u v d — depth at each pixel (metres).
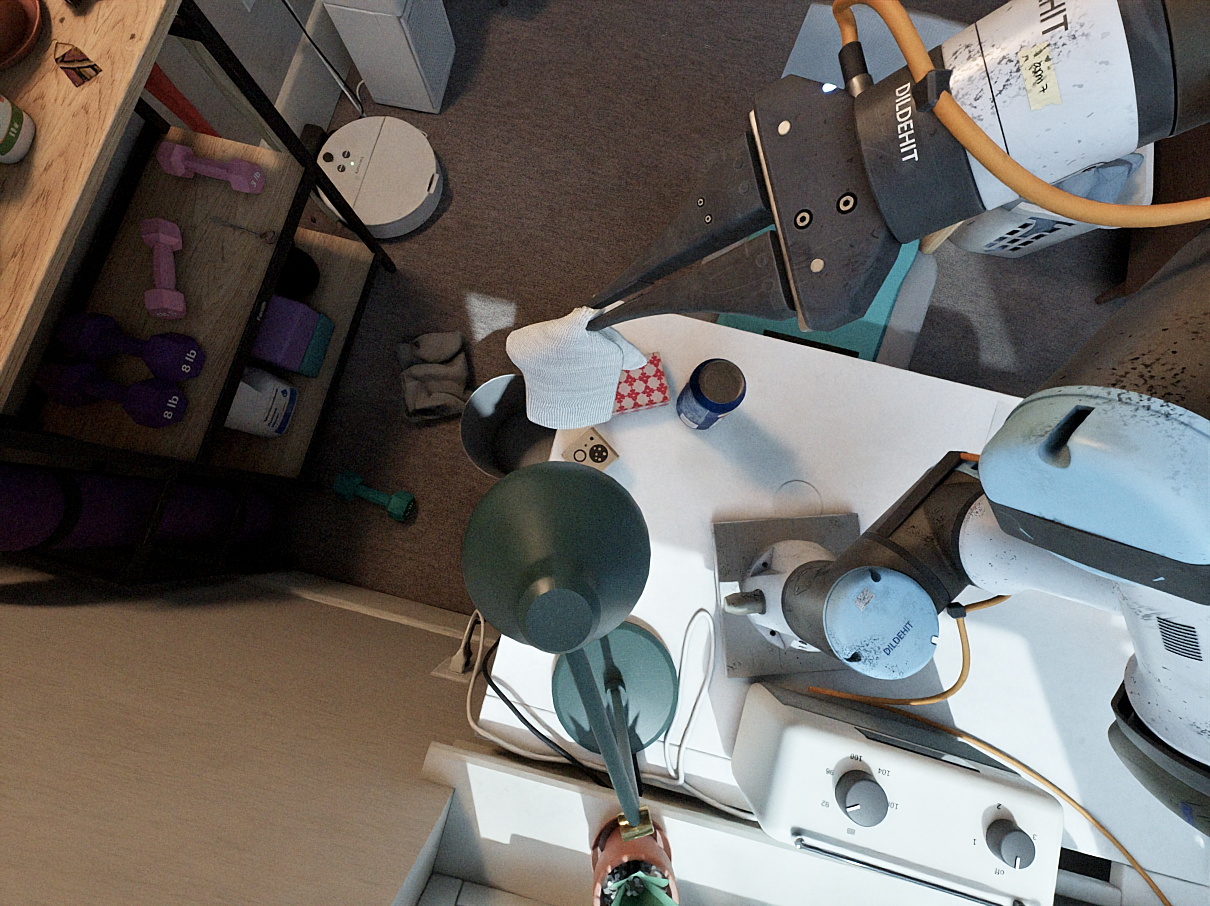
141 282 1.014
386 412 1.428
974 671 0.632
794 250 0.232
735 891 0.556
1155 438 0.133
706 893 0.555
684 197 1.534
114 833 0.393
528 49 1.605
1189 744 0.217
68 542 0.803
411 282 1.486
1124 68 0.152
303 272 1.282
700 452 0.670
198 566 1.026
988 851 0.470
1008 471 0.164
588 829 0.564
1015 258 1.514
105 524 0.840
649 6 1.632
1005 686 0.630
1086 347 0.167
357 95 1.568
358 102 1.513
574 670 0.278
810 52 0.752
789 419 0.678
